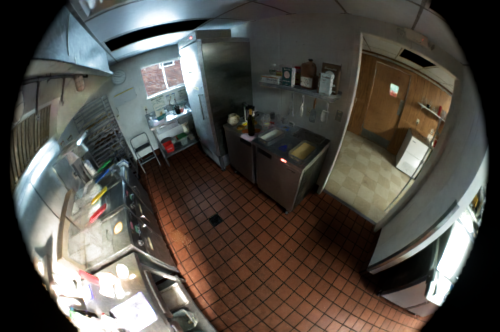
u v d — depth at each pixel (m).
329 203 1.836
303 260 1.300
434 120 1.235
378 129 2.699
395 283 0.526
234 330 0.738
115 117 1.972
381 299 0.617
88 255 0.440
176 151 2.617
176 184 2.290
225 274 1.241
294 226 1.645
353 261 1.145
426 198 0.547
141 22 0.593
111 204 0.891
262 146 1.431
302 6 0.733
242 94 1.941
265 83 1.495
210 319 0.825
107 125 1.639
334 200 1.861
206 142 2.292
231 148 2.008
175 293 0.861
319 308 0.832
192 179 2.371
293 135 1.540
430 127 1.392
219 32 1.253
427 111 1.346
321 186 1.875
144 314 0.322
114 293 0.350
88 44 0.297
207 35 1.195
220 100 1.757
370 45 1.420
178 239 1.547
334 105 1.260
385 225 1.170
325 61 1.028
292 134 1.535
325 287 1.005
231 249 1.473
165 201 2.013
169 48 2.077
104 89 1.565
